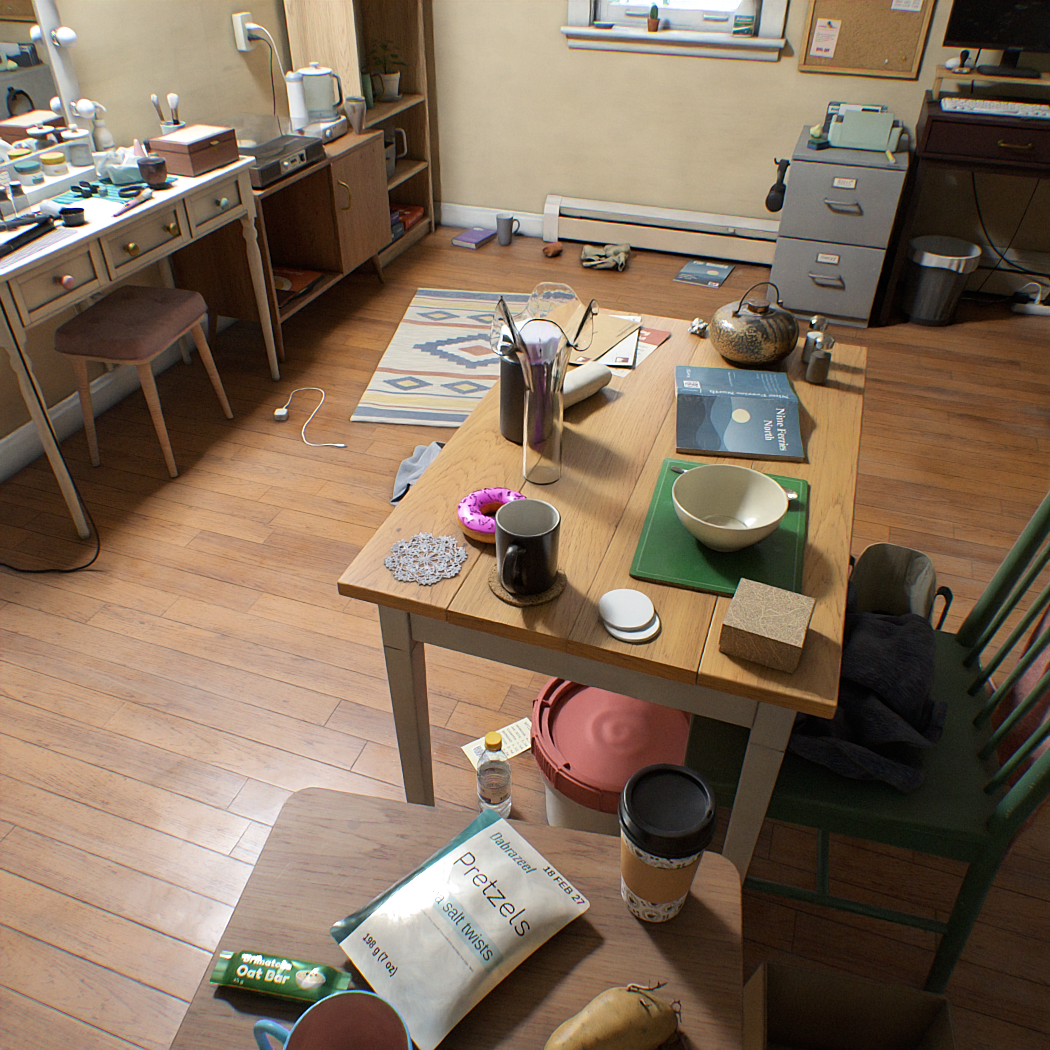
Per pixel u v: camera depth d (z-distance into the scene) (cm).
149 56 281.4
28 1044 136.4
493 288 379.0
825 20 340.2
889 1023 126.7
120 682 197.1
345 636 209.2
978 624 140.4
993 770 123.9
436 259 406.1
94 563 230.3
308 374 315.1
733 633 100.0
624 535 120.2
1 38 223.1
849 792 120.9
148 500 253.0
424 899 81.5
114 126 274.0
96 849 163.7
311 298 324.7
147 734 185.4
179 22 290.5
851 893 157.6
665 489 128.0
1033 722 132.4
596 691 164.3
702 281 384.8
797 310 354.4
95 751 181.8
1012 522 246.8
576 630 105.4
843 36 341.2
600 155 399.8
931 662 127.9
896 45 337.1
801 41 348.0
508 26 381.2
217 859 162.4
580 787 144.4
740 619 100.5
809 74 353.7
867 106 339.4
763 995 120.4
